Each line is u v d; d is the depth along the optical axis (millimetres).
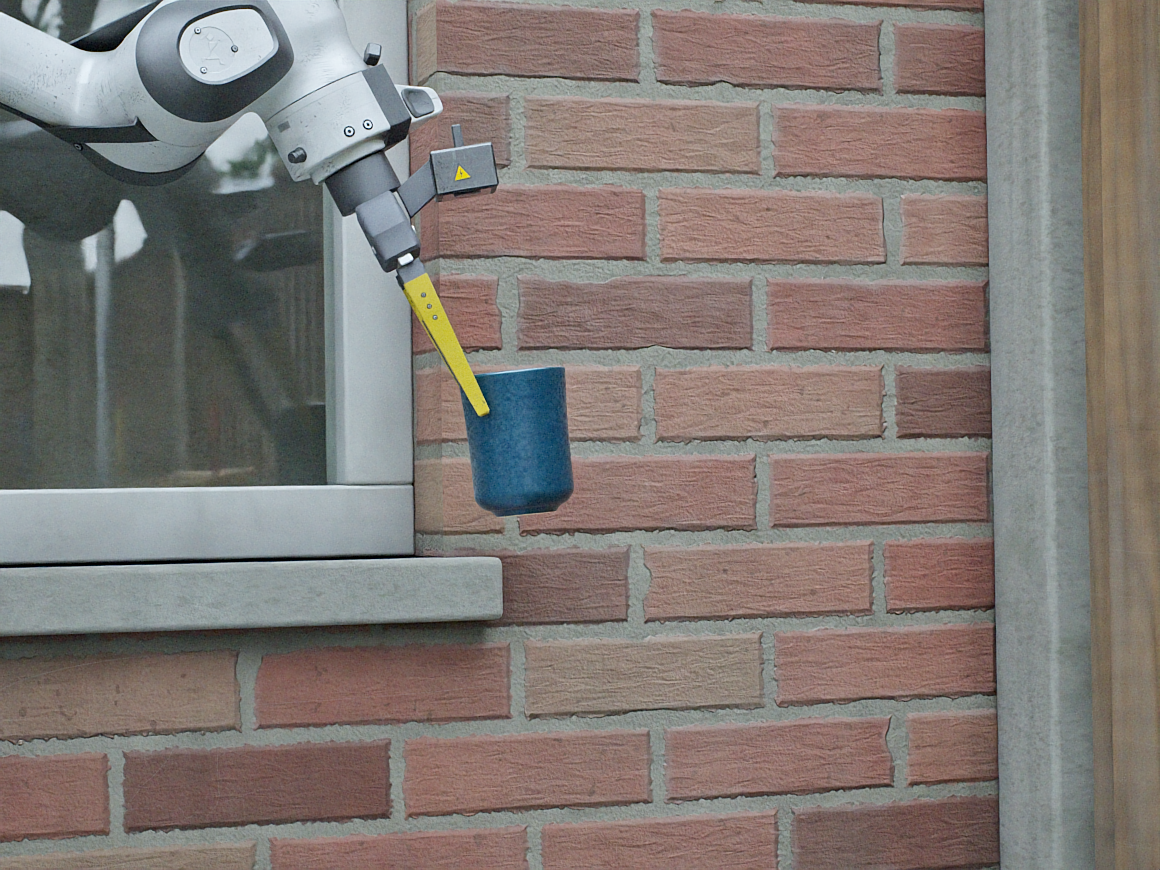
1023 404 2098
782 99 2095
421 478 2041
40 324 3358
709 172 2070
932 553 2133
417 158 2046
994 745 2149
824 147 2107
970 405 2149
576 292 2027
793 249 2095
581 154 2031
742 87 2082
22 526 1948
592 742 2022
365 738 1957
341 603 1917
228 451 3442
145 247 3409
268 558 2017
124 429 3393
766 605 2078
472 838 1985
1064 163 2072
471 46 2001
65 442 3365
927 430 2134
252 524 2011
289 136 1753
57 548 1957
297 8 1740
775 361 2087
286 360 3473
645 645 2040
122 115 1731
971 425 2149
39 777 1869
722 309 2071
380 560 1934
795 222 2096
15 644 1866
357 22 2052
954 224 2148
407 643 1970
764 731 2075
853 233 2114
